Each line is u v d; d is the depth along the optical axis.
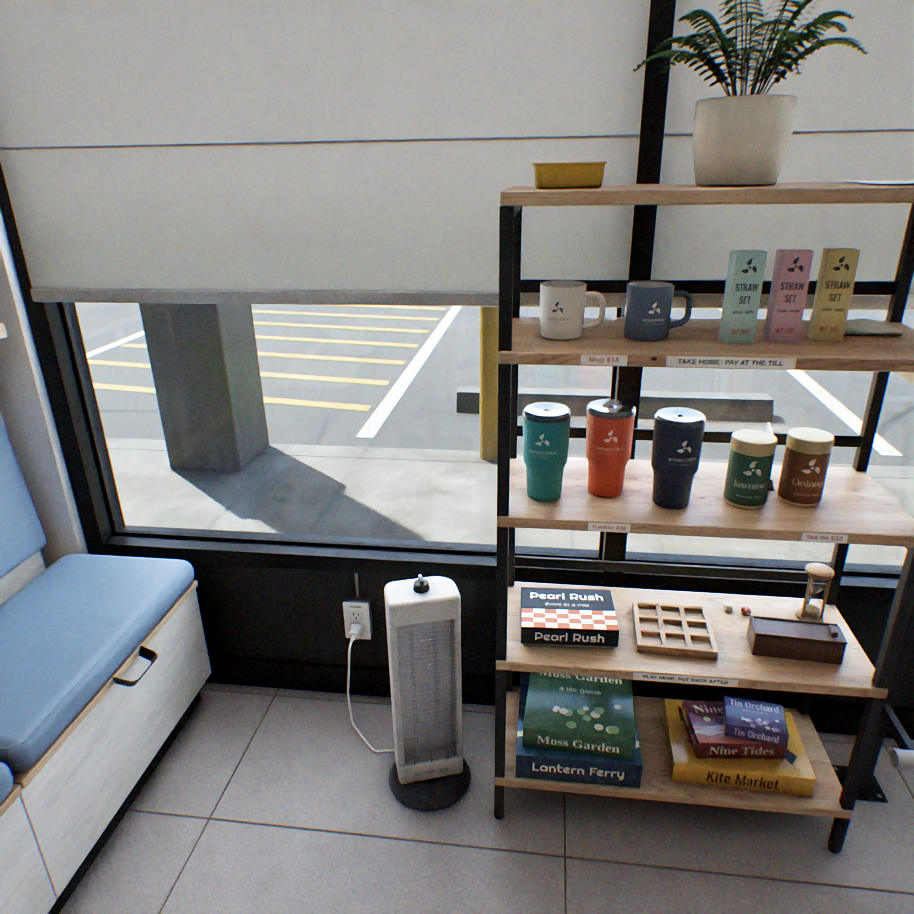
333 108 1.373
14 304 1.617
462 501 3.118
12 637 1.490
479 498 3.144
